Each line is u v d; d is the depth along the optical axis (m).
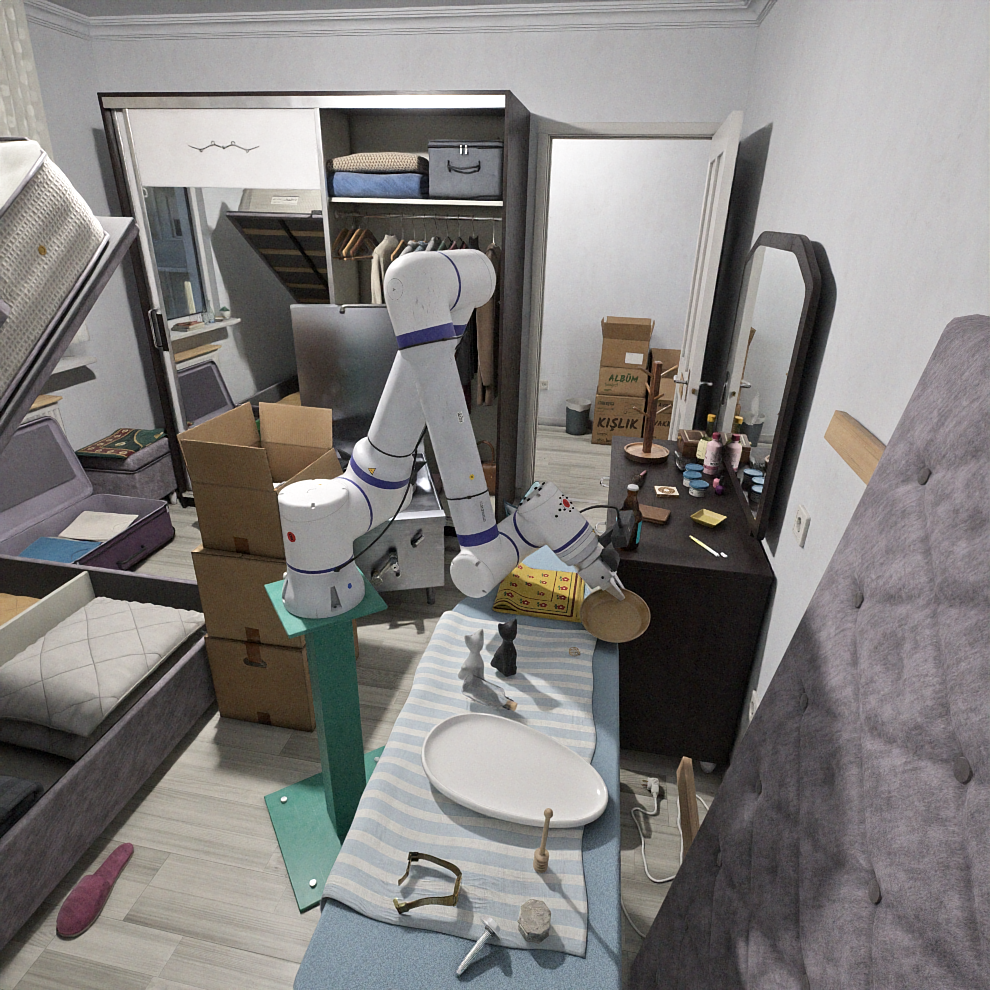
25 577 2.649
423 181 3.019
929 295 1.034
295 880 1.697
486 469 3.750
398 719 1.085
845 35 1.602
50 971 1.494
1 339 1.352
